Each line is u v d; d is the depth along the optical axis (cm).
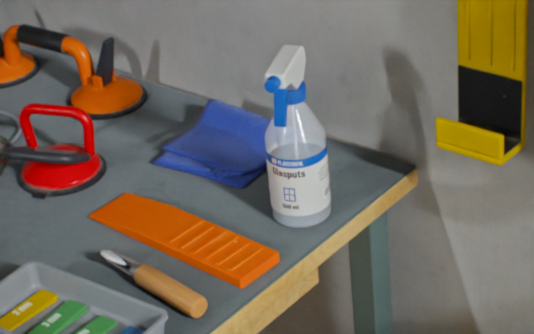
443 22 169.3
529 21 161.1
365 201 174.5
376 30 176.9
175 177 183.7
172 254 167.5
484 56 162.0
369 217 174.8
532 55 163.1
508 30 158.2
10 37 208.7
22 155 179.5
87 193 182.2
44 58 218.4
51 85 210.1
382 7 174.5
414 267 192.5
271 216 173.5
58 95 207.0
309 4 182.4
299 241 168.1
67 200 181.1
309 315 212.3
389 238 193.1
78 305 159.2
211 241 167.0
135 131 195.4
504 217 177.6
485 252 182.5
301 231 170.0
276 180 167.9
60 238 173.5
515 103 161.8
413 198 186.5
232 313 157.1
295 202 168.3
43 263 162.8
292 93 162.8
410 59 175.5
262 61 193.1
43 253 170.9
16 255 171.1
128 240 171.7
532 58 163.3
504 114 163.6
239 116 189.9
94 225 175.4
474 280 186.2
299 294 185.7
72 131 197.1
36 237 174.2
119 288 163.1
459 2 160.9
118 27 210.0
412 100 178.5
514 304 183.5
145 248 169.9
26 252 171.5
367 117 185.0
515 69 160.0
